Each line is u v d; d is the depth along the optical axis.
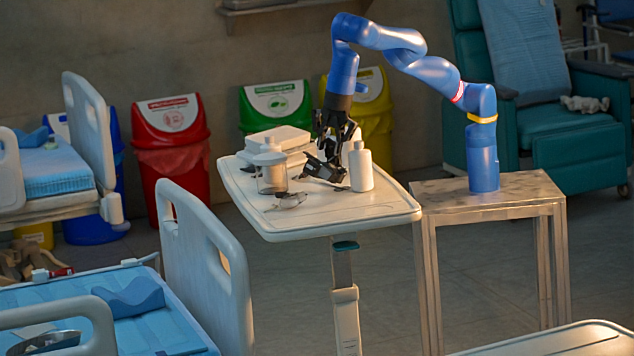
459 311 5.186
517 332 4.909
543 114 6.431
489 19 6.541
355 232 3.250
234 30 6.994
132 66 6.852
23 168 5.135
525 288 5.375
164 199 4.096
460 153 6.664
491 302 5.251
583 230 6.075
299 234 3.189
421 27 7.347
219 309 3.497
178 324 3.528
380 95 6.959
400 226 6.417
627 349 2.326
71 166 5.089
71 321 3.615
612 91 6.398
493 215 3.881
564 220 3.889
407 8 7.296
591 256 5.696
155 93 6.921
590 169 6.227
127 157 6.941
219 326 3.527
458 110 6.599
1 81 6.644
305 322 5.226
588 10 7.340
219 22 6.958
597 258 5.662
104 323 3.150
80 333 3.411
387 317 5.195
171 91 6.948
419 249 4.224
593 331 2.424
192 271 3.757
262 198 3.497
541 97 6.618
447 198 3.973
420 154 7.504
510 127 6.156
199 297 3.718
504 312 5.128
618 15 7.561
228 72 7.030
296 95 6.795
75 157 5.249
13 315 3.074
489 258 5.802
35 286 3.975
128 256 6.345
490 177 3.988
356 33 3.331
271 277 5.825
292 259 6.056
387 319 5.173
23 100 6.700
